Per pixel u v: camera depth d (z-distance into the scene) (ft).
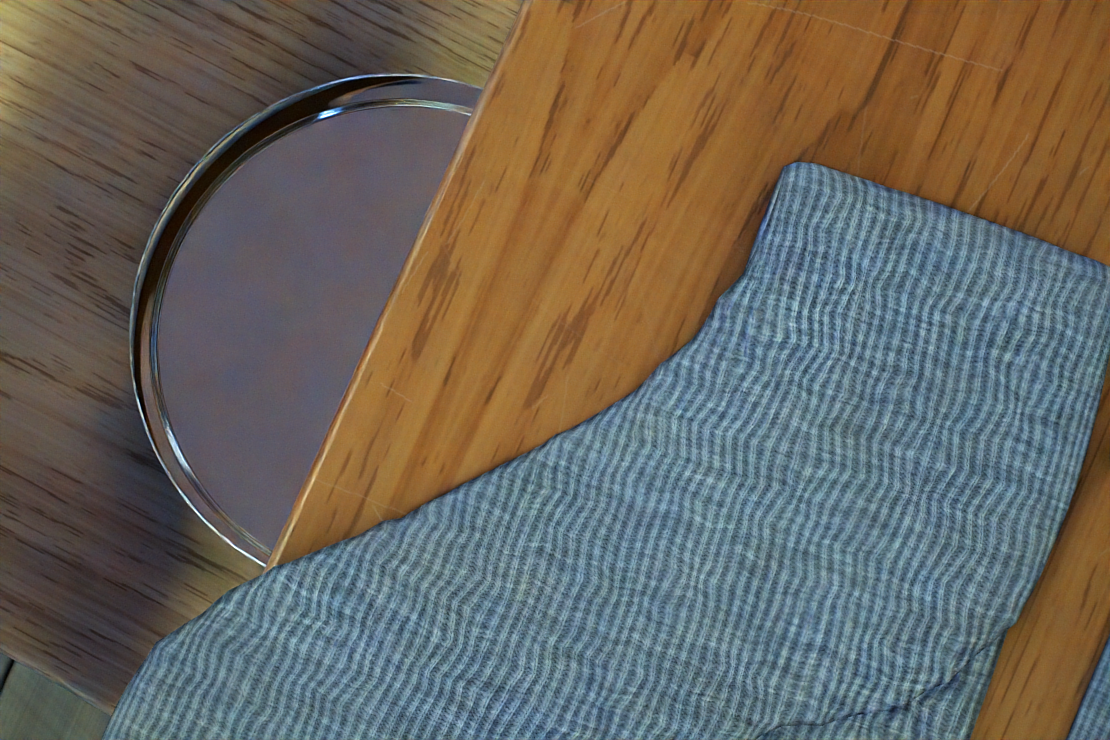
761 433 1.827
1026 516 1.821
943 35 1.881
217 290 2.828
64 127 2.851
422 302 1.863
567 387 1.856
